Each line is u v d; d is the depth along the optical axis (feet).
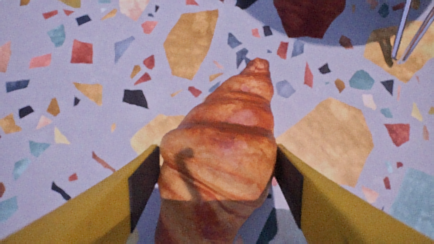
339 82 0.547
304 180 0.305
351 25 0.586
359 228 0.195
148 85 0.522
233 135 0.369
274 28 0.573
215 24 0.568
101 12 0.561
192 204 0.367
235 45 0.557
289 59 0.555
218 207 0.374
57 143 0.483
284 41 0.566
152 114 0.507
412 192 0.494
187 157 0.370
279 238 0.460
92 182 0.468
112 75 0.524
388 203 0.486
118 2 0.569
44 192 0.459
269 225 0.465
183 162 0.372
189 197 0.370
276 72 0.545
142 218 0.457
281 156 0.403
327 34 0.576
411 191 0.494
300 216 0.316
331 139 0.513
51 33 0.541
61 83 0.514
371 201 0.485
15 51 0.526
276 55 0.556
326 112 0.527
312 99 0.533
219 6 0.580
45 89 0.509
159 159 0.442
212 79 0.533
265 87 0.445
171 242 0.377
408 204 0.488
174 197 0.375
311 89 0.539
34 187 0.461
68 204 0.226
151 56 0.540
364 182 0.494
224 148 0.358
